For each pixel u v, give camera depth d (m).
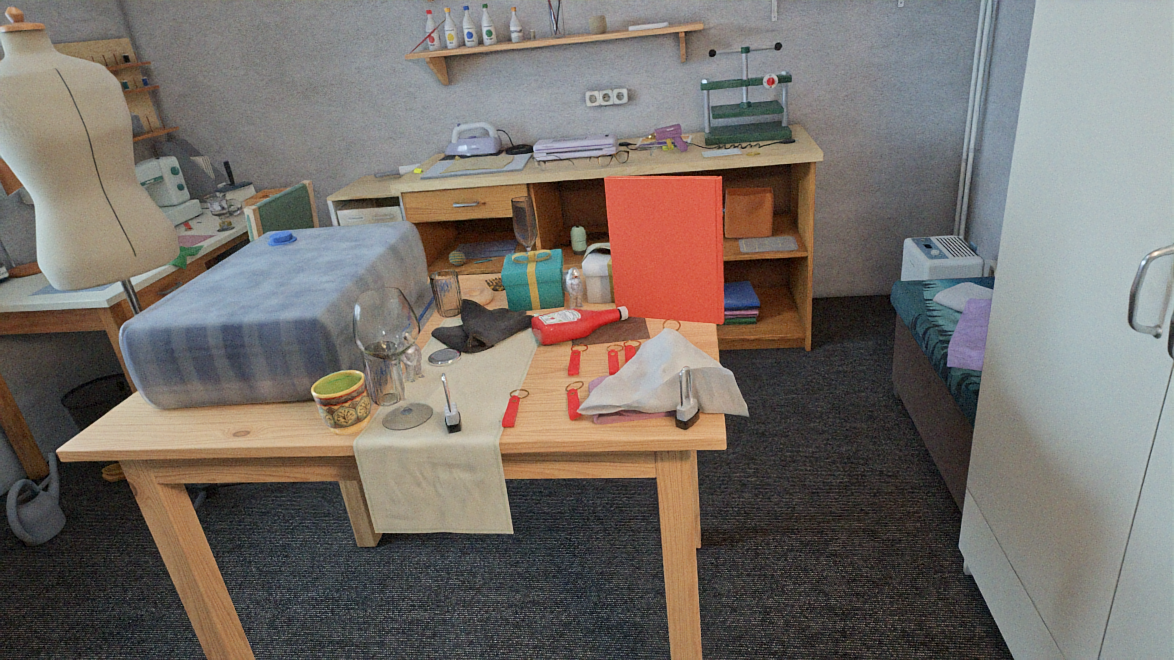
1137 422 1.103
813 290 3.633
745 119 3.321
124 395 2.819
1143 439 1.090
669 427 1.170
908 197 3.384
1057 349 1.334
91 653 1.997
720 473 2.424
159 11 3.434
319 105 3.532
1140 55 1.060
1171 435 1.026
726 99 3.294
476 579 2.091
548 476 1.266
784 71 3.024
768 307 3.409
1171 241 1.007
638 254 1.511
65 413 3.045
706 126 3.148
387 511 1.270
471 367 1.436
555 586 2.035
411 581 2.112
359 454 1.225
